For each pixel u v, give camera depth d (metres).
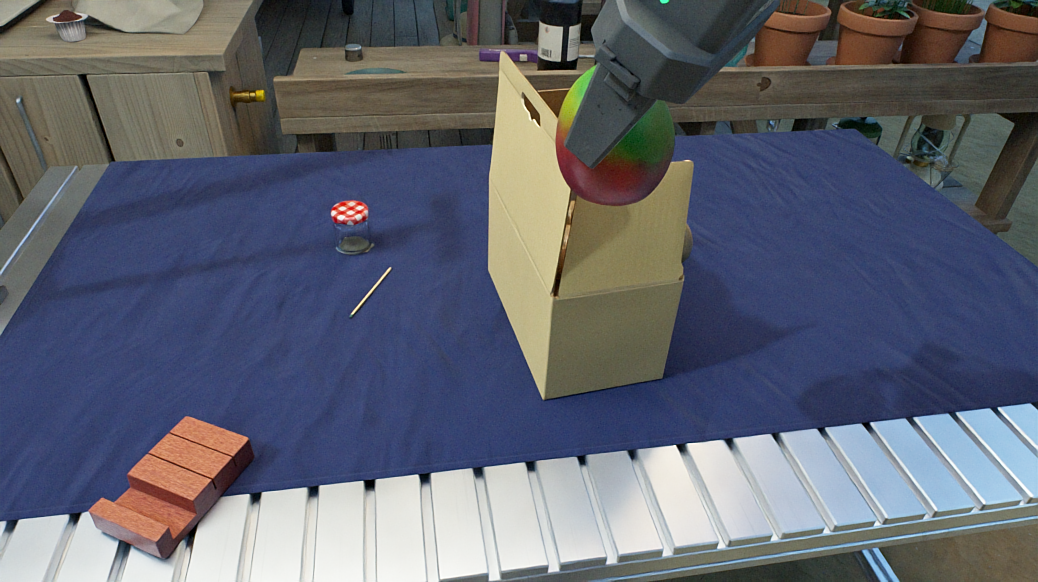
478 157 1.098
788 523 0.578
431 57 1.518
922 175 1.716
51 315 0.760
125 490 0.582
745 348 0.752
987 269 0.889
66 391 0.670
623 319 0.641
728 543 0.568
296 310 0.780
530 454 0.627
